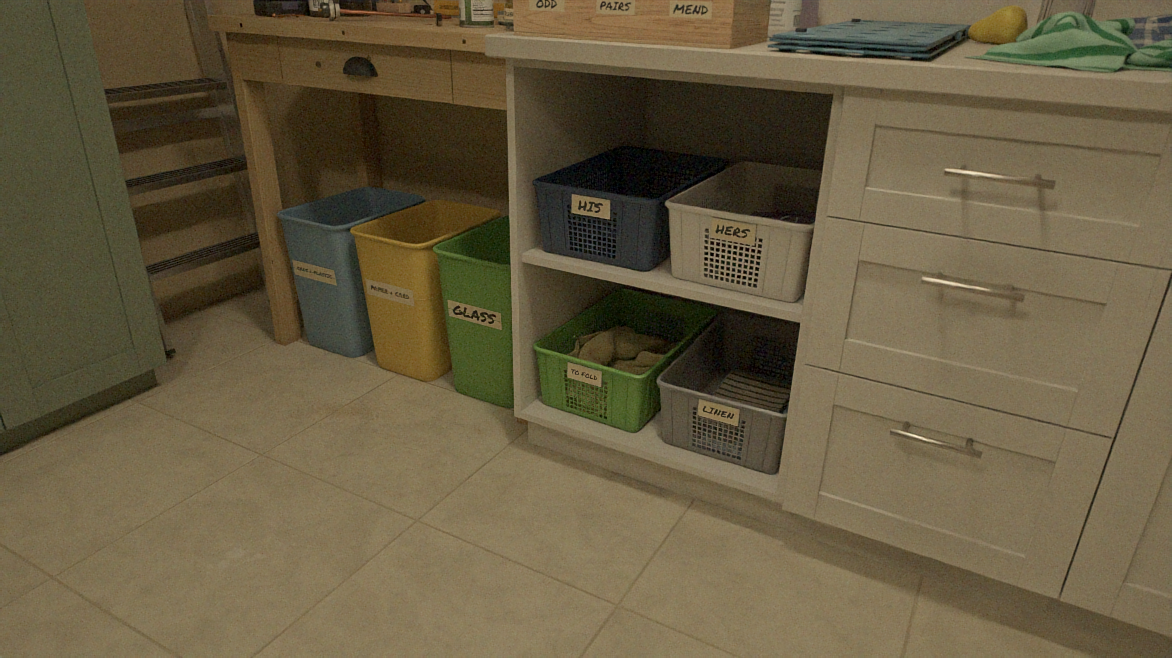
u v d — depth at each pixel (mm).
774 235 1340
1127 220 1039
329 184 2617
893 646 1299
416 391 2047
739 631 1321
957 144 1107
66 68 1634
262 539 1508
